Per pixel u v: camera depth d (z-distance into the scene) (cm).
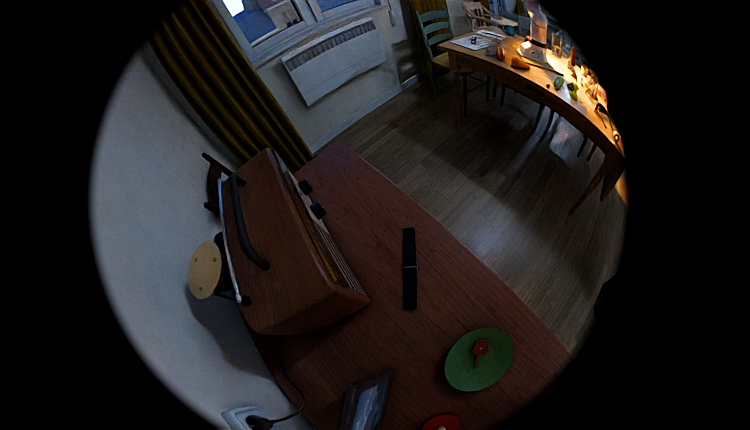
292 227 27.6
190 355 21.2
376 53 154.7
